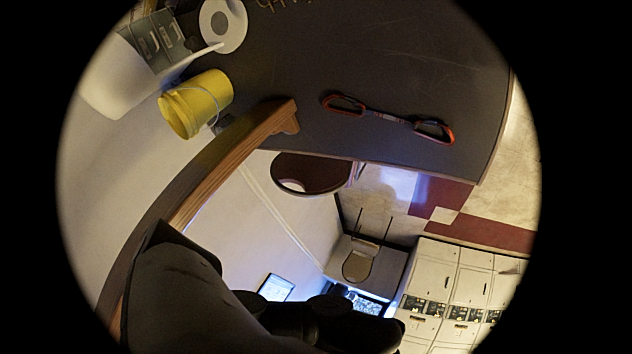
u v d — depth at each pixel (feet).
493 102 0.432
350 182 3.961
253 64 1.181
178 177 1.006
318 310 0.216
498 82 0.330
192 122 1.284
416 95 0.766
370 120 1.094
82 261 0.826
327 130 1.385
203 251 0.179
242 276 3.806
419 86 0.714
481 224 3.752
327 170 2.855
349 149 1.415
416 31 0.478
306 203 5.578
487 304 2.536
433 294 4.362
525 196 1.803
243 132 1.081
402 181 4.991
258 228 4.008
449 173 0.972
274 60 1.074
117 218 1.482
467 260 4.439
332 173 2.798
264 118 1.130
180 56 1.362
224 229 3.204
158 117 1.806
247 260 3.873
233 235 3.417
